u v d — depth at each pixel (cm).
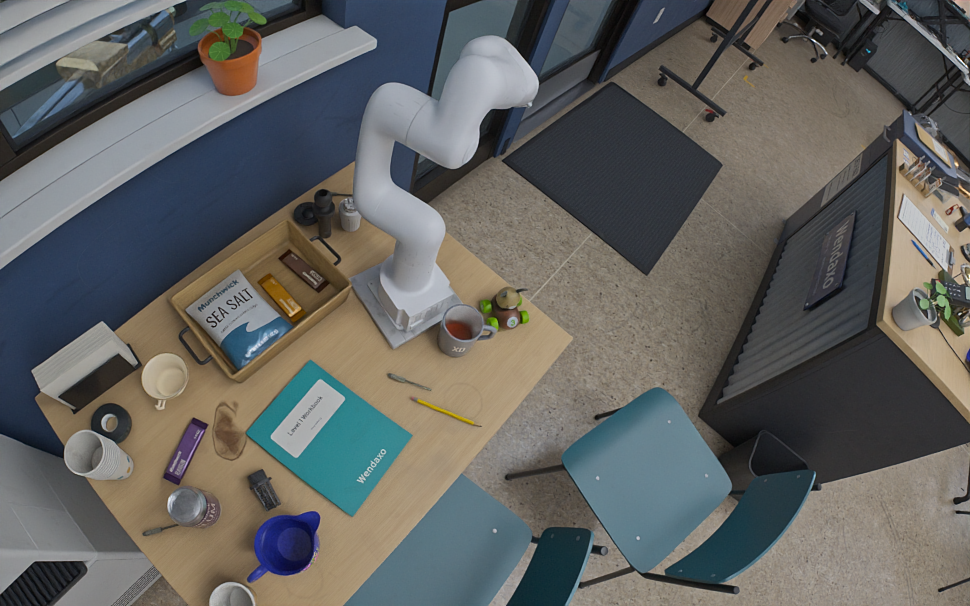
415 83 133.6
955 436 113.9
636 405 138.8
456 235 207.6
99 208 73.4
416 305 94.8
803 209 257.8
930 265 135.4
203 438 80.0
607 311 207.5
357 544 78.4
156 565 66.9
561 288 207.5
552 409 179.3
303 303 97.6
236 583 63.2
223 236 110.4
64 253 71.9
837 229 188.0
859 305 133.8
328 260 96.8
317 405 88.1
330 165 128.7
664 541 118.7
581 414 181.1
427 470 88.1
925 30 381.9
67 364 67.5
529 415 176.0
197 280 87.4
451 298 99.7
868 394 129.7
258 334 88.4
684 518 123.4
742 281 238.8
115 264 85.0
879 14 432.3
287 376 90.1
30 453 79.1
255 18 70.5
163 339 86.5
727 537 105.1
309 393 88.8
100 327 72.2
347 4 90.5
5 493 59.3
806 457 164.1
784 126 338.7
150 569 105.2
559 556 90.1
